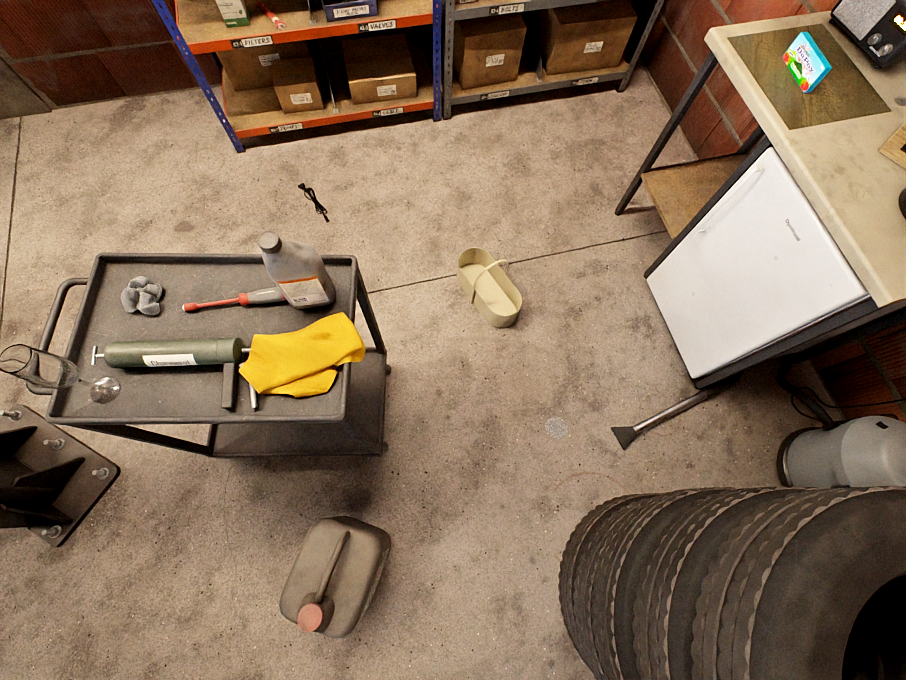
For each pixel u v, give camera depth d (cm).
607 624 103.0
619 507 149.4
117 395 93.1
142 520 158.6
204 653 145.5
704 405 183.7
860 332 161.6
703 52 210.6
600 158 228.4
